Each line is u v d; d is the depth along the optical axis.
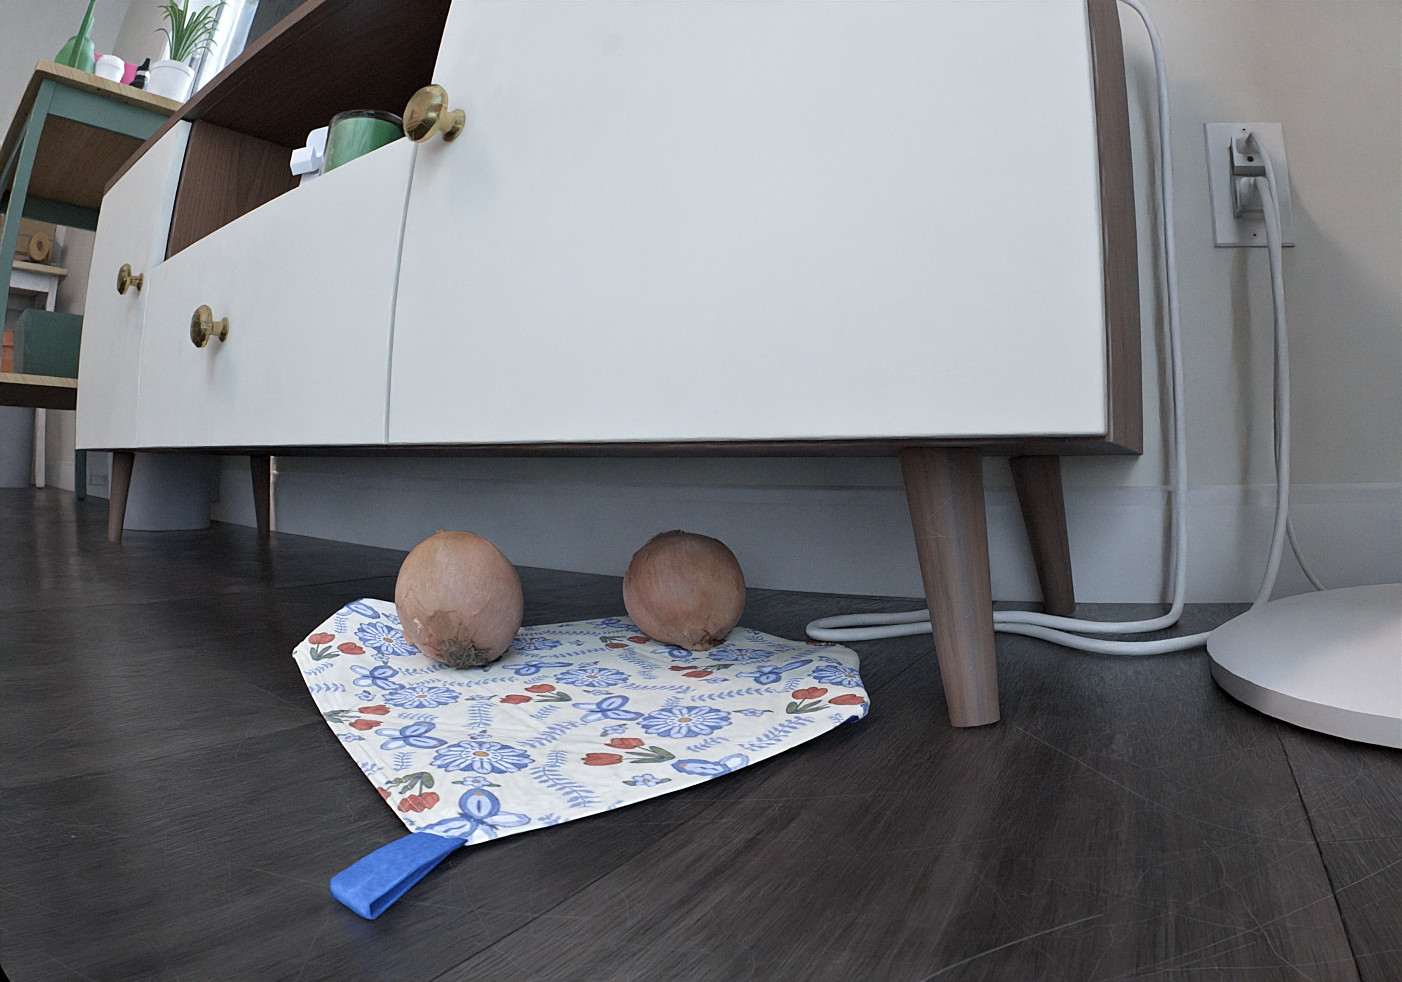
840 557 0.718
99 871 0.096
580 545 0.794
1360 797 0.231
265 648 0.345
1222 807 0.239
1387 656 0.307
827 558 0.721
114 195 0.597
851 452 0.489
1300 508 0.623
